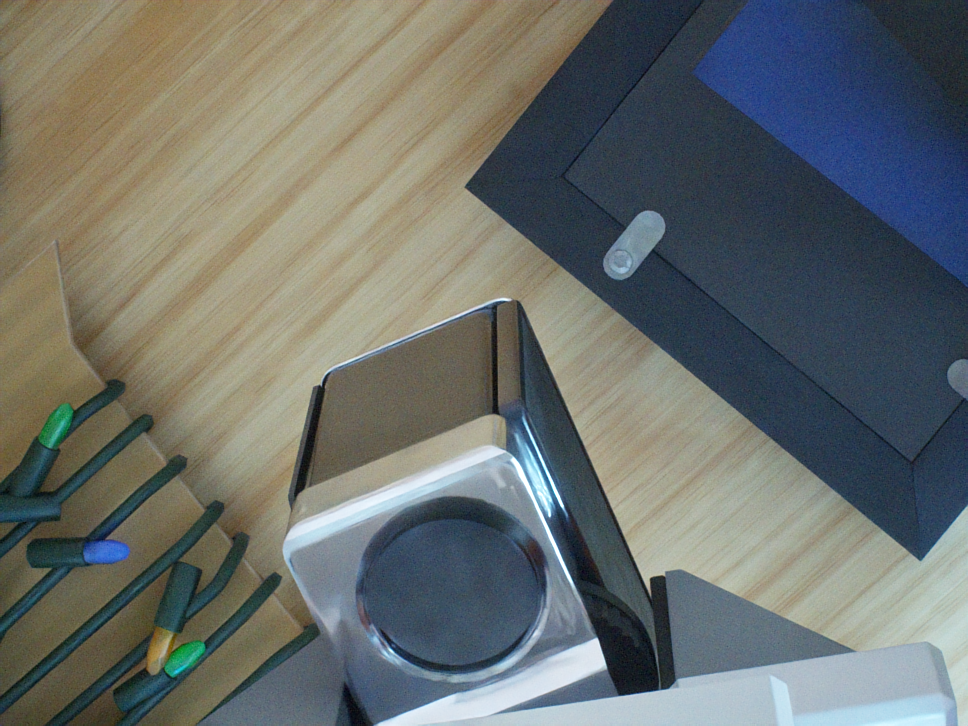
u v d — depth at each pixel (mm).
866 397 486
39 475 513
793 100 439
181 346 538
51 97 539
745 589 527
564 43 525
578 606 257
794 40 433
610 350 527
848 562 524
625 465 528
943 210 466
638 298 490
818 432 487
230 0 533
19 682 517
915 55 481
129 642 524
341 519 254
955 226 469
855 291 485
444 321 307
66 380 523
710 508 527
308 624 538
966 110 481
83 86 538
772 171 486
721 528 527
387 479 256
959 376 482
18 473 513
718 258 488
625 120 489
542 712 220
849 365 486
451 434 261
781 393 488
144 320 539
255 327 536
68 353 523
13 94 540
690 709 216
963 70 480
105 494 523
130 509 513
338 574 255
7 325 524
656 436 527
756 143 486
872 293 485
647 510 528
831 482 487
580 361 528
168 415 539
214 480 539
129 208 538
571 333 528
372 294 533
